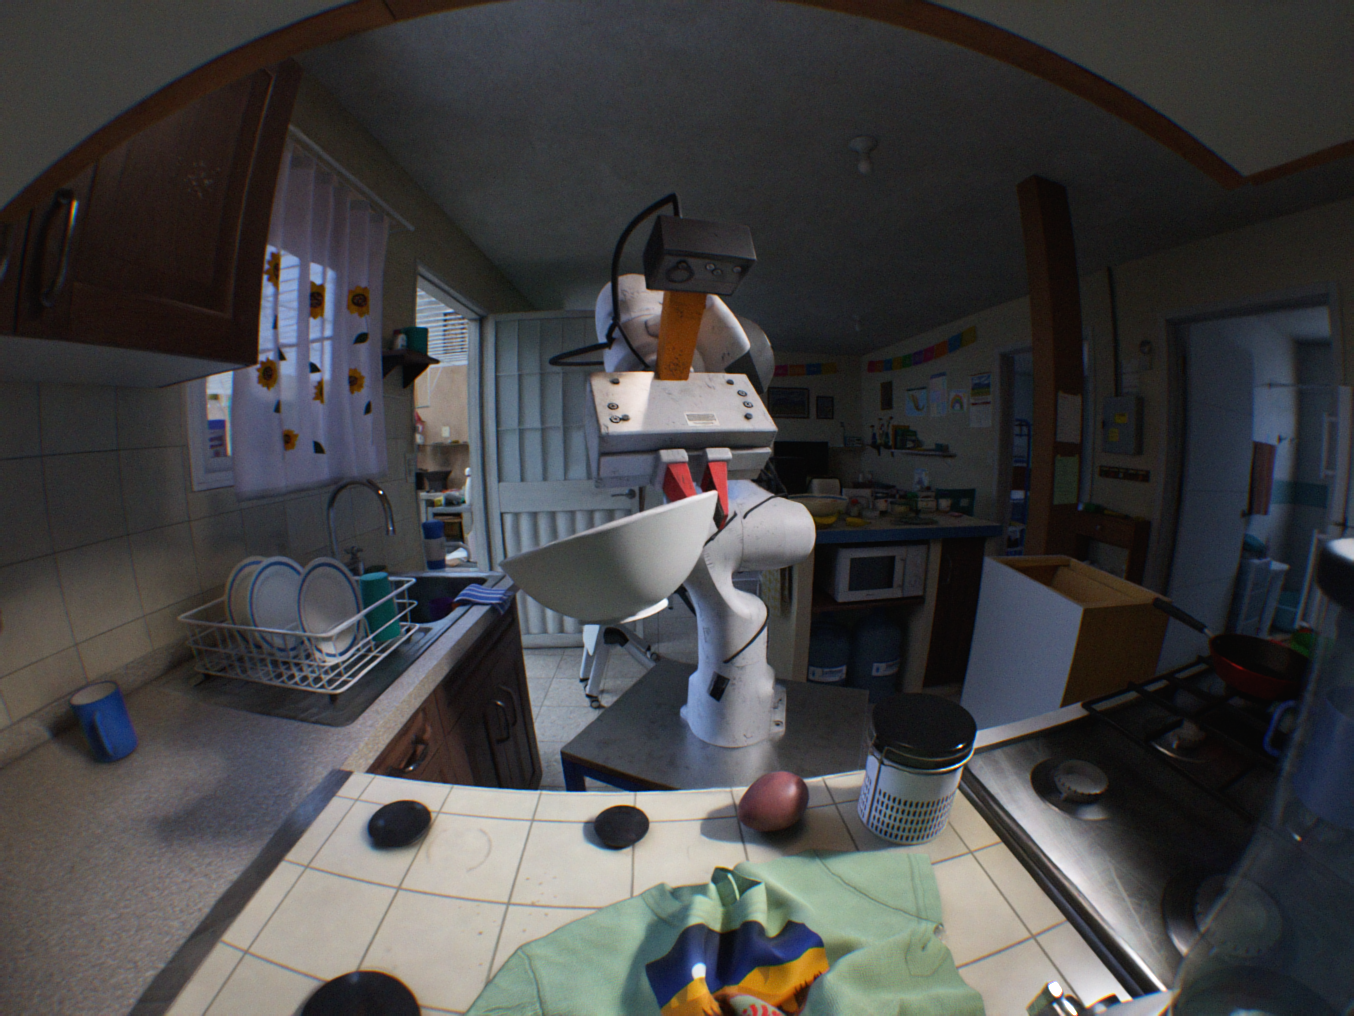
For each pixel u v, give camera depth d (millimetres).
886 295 3209
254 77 392
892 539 1909
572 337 2585
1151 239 1506
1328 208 633
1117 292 1954
